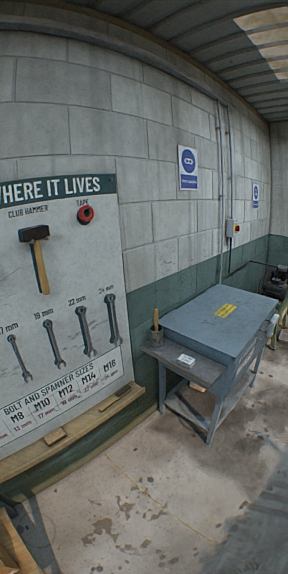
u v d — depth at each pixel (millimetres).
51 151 717
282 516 759
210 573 539
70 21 490
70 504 1002
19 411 857
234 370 1090
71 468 1214
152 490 1112
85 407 1146
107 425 1358
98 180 874
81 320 1000
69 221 839
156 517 932
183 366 1099
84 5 481
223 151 1531
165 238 1296
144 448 1422
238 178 1802
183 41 849
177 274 1465
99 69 701
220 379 1123
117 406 1160
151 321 1396
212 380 988
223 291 1713
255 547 626
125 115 882
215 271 1843
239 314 1374
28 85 548
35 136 654
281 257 2782
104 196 917
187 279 1564
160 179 1148
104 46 646
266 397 1710
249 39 723
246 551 619
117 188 978
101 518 928
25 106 580
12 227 689
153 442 1466
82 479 1185
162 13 585
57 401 1001
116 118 853
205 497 1023
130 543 775
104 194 915
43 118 646
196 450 1364
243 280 2405
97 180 871
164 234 1281
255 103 1714
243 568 518
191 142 1246
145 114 951
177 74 956
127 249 1121
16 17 321
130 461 1326
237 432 1448
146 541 785
